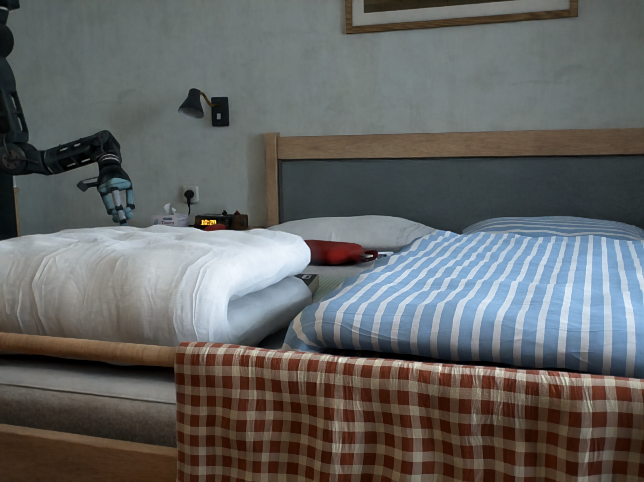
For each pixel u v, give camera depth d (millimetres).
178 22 3387
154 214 3577
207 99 3243
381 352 1169
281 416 1086
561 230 2516
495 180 2934
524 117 2926
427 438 1010
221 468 1133
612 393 919
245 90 3321
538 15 2834
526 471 962
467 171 2967
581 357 1029
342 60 3147
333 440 1043
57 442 1245
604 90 2812
